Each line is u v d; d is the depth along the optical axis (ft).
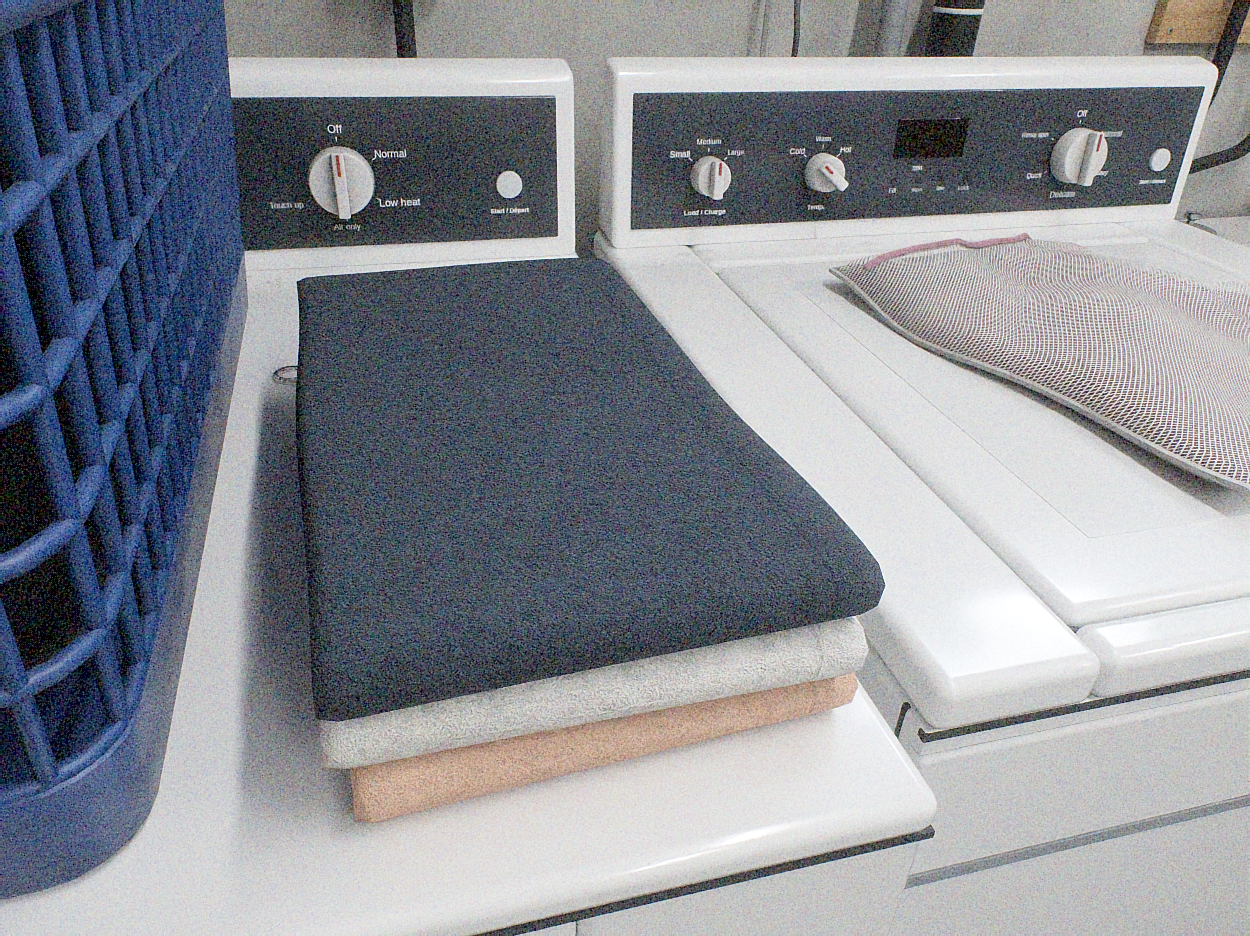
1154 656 1.350
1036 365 2.066
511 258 2.742
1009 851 1.573
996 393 2.068
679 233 2.886
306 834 1.029
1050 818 1.550
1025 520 1.632
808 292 2.586
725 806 1.081
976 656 1.319
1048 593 1.470
